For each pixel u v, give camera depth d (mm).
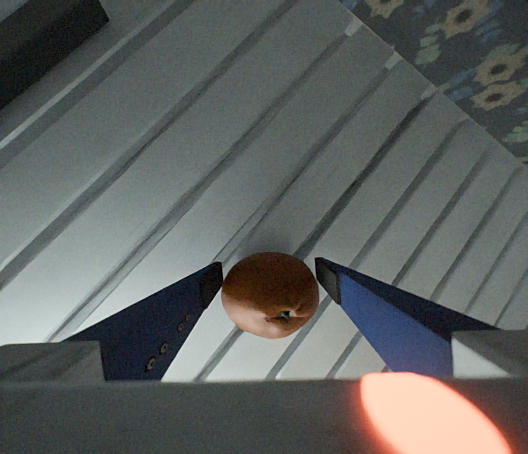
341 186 141
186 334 63
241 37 123
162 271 115
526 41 115
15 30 85
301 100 133
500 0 106
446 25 124
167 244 115
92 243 107
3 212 98
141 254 123
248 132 134
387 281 152
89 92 113
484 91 147
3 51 85
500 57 126
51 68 100
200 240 120
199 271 87
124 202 110
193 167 118
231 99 122
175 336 56
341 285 74
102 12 100
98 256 108
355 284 61
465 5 113
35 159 100
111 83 107
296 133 132
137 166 111
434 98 159
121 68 108
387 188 150
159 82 113
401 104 152
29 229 100
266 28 138
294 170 145
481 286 180
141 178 112
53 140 102
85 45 104
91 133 106
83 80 106
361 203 145
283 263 93
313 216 137
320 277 97
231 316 89
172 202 116
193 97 126
